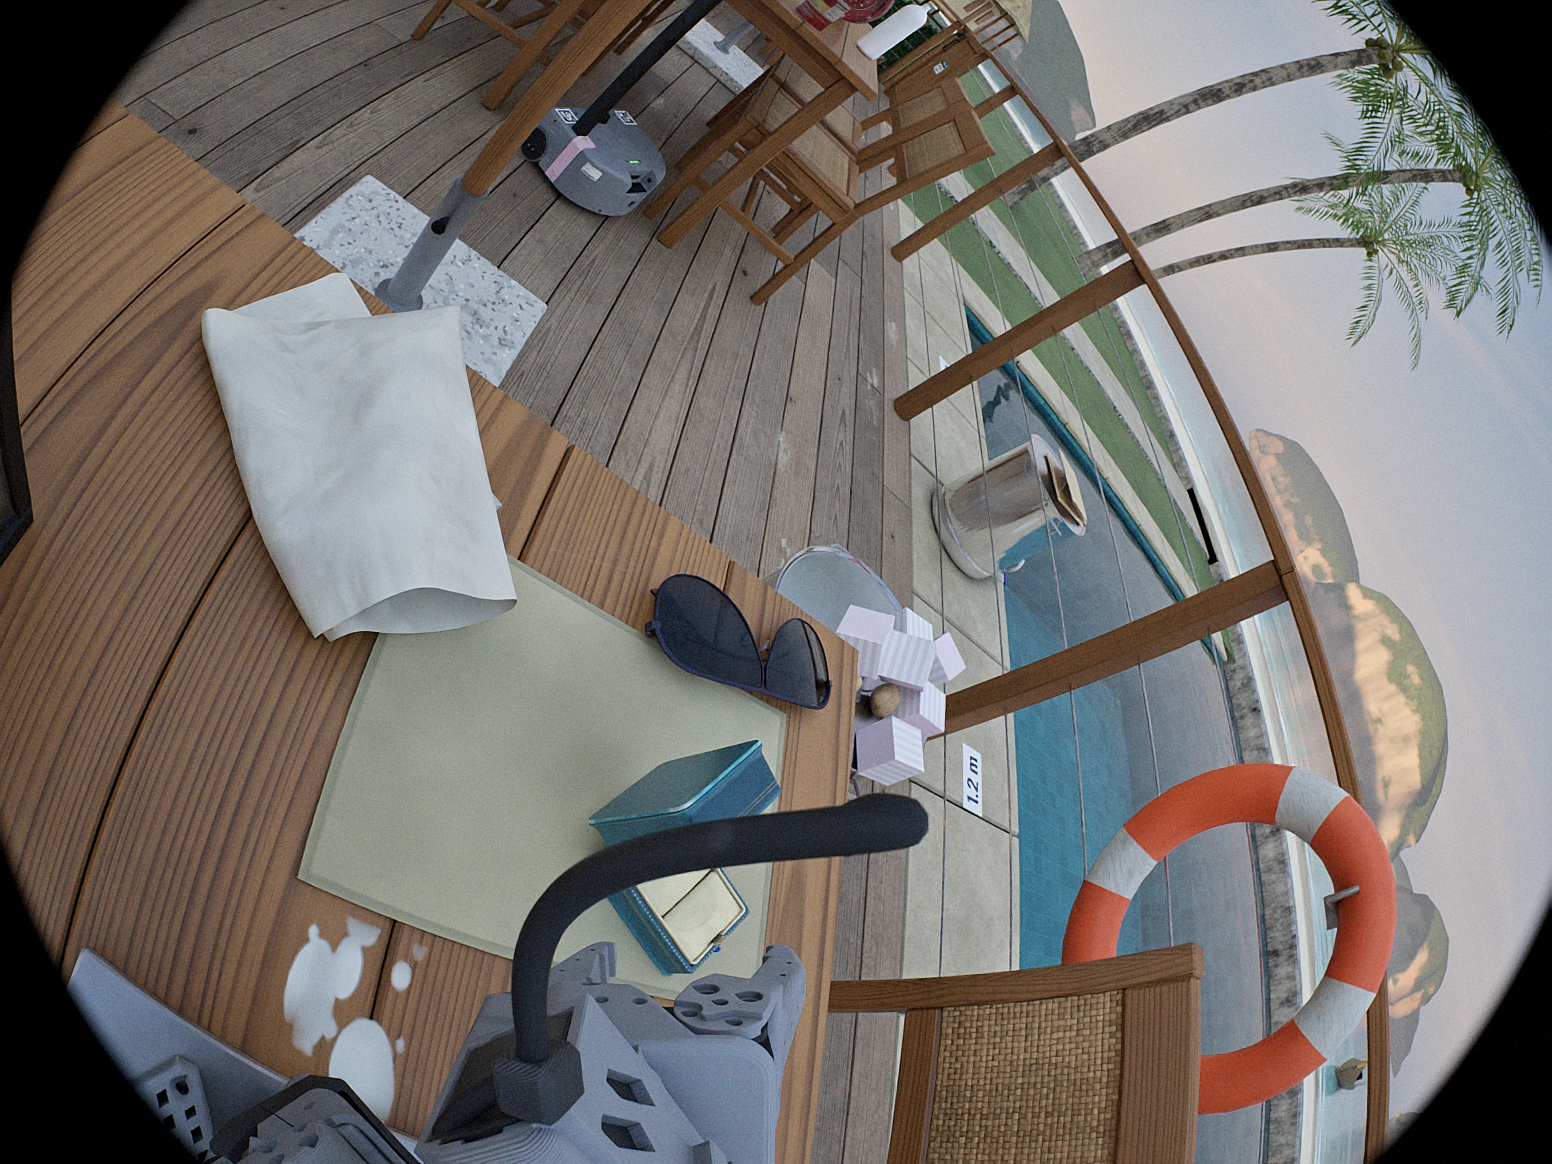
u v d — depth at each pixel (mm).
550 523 376
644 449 1589
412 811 260
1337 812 855
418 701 282
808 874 410
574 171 1630
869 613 1076
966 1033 604
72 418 189
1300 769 962
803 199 2412
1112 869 1109
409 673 284
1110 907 1080
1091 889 1116
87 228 199
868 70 1639
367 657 274
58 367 184
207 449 242
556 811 310
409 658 286
